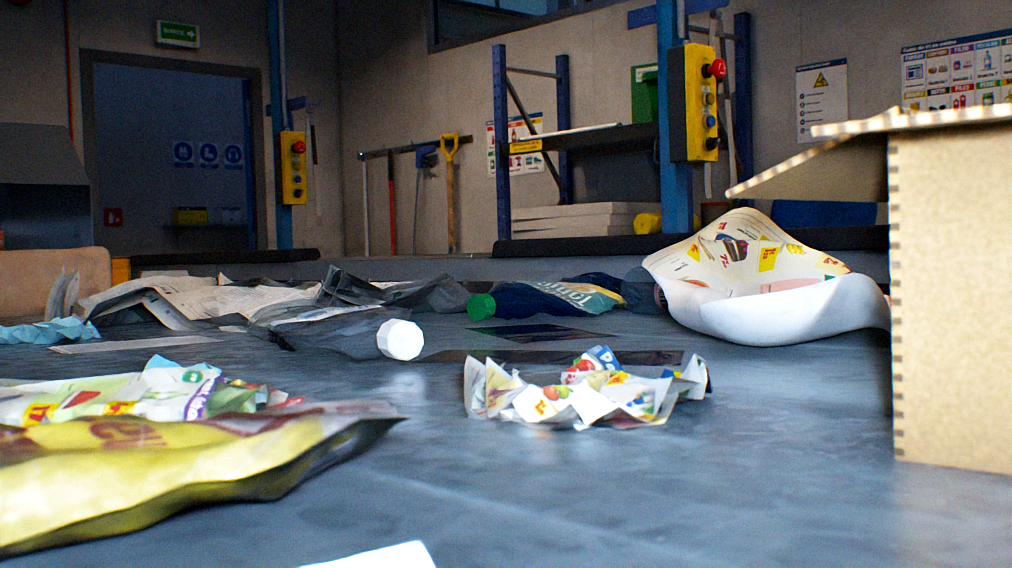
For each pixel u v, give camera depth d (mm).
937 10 3341
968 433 366
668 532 298
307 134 3179
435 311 1382
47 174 3130
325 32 5983
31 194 3629
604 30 4441
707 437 441
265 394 532
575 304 1224
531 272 1599
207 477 294
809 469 374
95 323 1279
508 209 4341
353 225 5995
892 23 3458
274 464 298
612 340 903
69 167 3204
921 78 3388
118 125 6503
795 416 487
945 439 372
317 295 1100
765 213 3866
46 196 3509
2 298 1622
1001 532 289
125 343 1039
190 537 310
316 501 349
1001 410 358
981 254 360
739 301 730
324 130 5977
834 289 719
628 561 272
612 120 4428
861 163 445
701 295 809
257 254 2279
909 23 3413
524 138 4293
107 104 6454
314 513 333
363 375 703
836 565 264
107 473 295
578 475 376
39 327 1069
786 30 3765
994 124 355
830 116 3643
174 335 1126
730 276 920
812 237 1229
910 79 3416
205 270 2477
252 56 5644
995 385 359
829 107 3644
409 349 747
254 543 301
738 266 905
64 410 508
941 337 372
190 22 5386
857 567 262
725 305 736
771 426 463
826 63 3646
